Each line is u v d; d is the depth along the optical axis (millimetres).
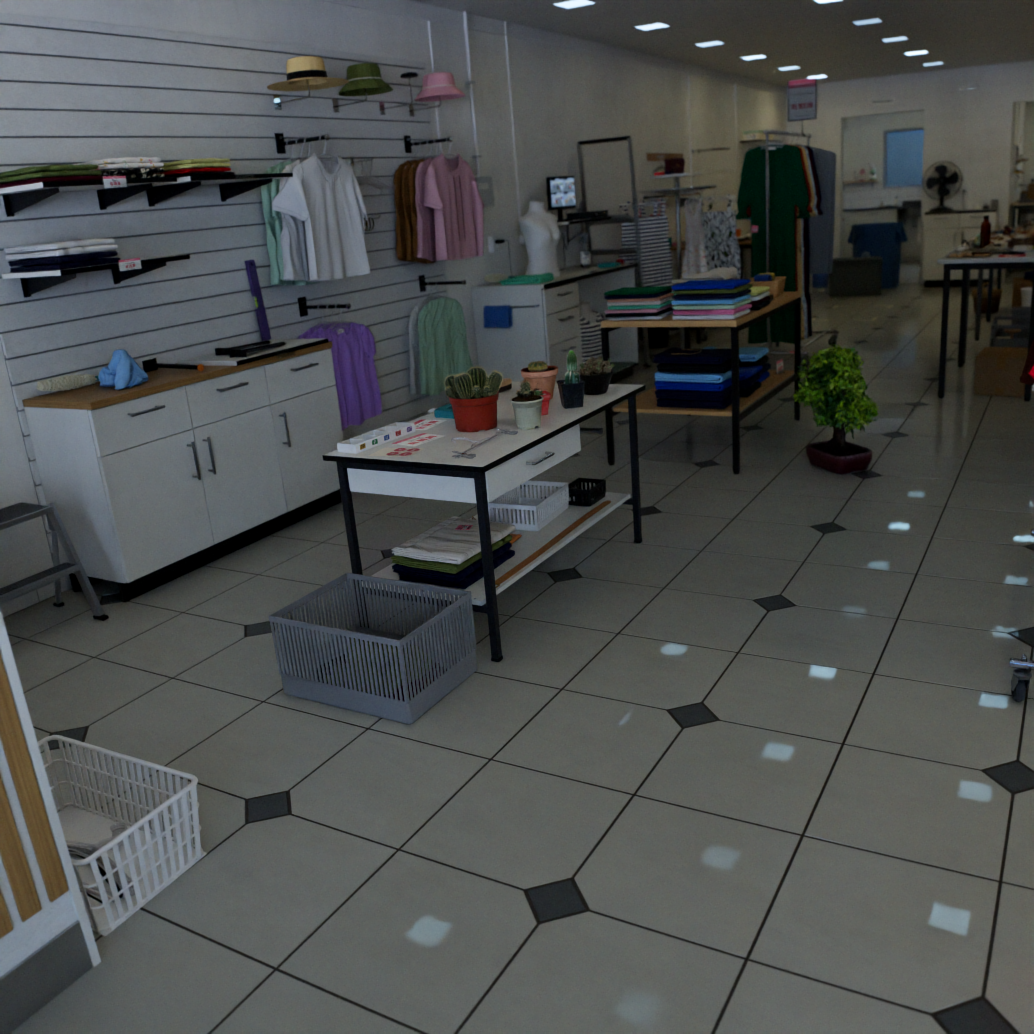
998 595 3149
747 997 1665
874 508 4075
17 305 3581
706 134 9798
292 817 2290
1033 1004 1586
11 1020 1700
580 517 3640
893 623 3019
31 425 3654
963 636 2894
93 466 3534
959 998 1616
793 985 1681
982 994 1620
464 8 5811
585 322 7135
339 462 3057
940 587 3249
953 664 2735
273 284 4670
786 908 1867
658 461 5053
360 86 4733
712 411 4722
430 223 5458
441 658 3013
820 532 3852
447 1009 1695
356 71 4759
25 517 3403
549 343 6148
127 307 4010
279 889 2042
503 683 2856
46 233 3654
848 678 2712
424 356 5677
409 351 5748
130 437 3605
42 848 1731
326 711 2776
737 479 4634
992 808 2101
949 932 1764
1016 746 2318
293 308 4868
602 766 2397
